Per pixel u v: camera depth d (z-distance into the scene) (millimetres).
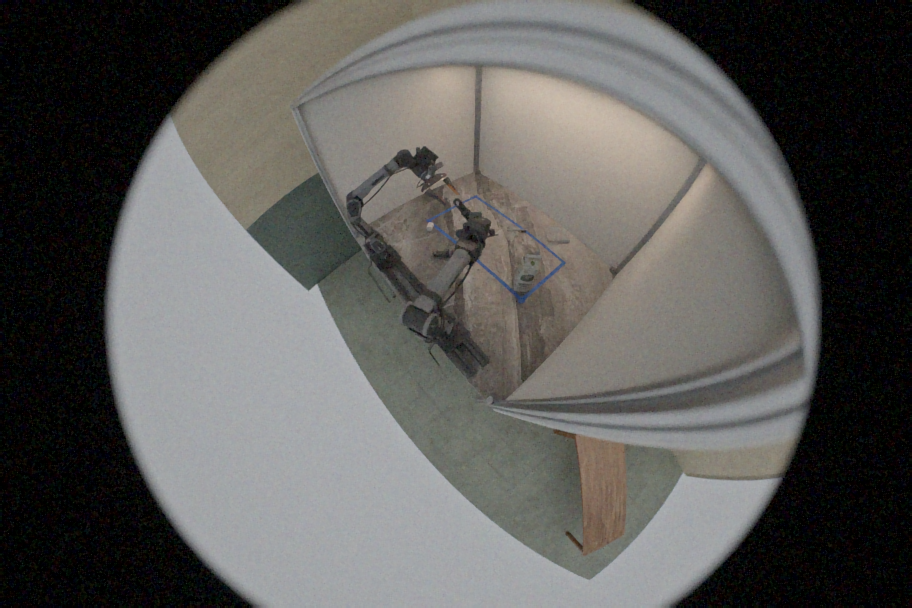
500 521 1235
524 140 968
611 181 755
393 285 1031
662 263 335
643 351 193
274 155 828
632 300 392
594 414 138
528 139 943
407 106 740
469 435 1569
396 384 1732
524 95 698
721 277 98
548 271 1103
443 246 1169
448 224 1239
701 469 820
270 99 424
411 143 975
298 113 409
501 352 937
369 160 904
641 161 543
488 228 643
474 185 1412
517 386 877
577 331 803
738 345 51
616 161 652
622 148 574
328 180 809
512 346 946
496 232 1211
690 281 167
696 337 107
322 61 423
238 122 363
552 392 402
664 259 336
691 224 252
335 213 1698
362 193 678
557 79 496
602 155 688
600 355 330
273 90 376
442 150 1151
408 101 714
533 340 956
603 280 1086
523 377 892
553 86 547
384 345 1866
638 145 496
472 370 868
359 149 807
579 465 1075
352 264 2231
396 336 1899
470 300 1036
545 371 679
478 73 693
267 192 1007
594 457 1086
